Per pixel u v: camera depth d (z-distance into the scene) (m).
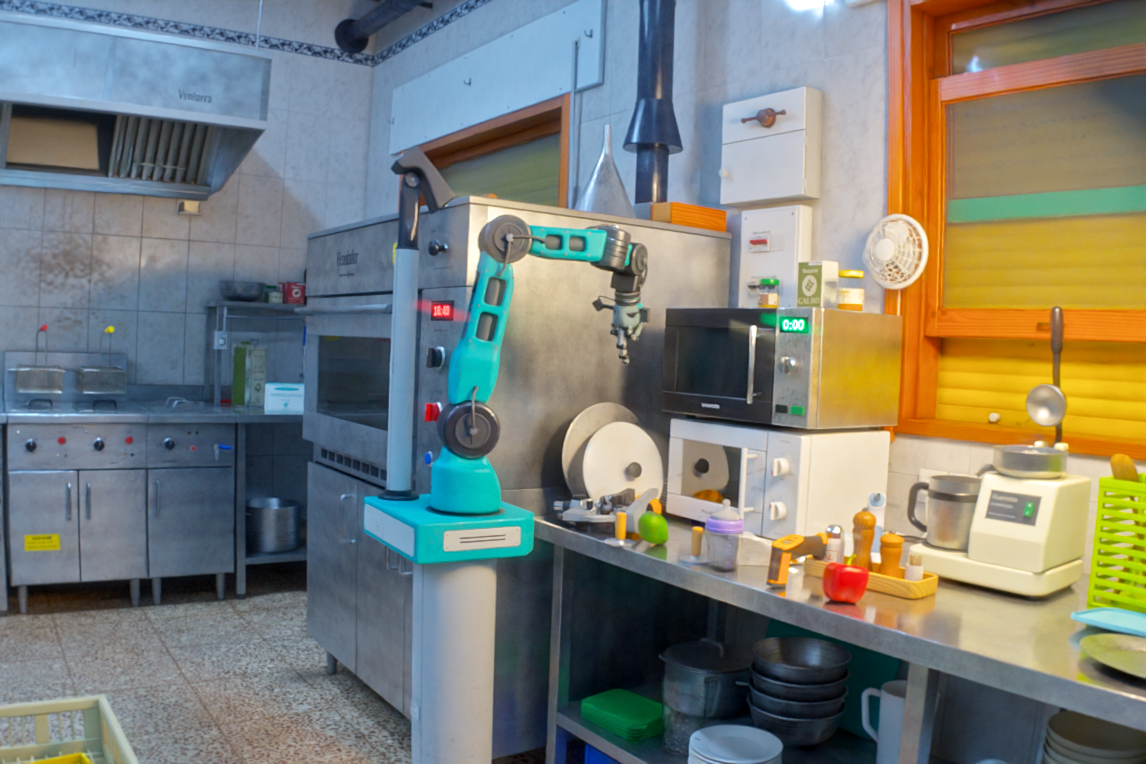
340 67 5.037
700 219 2.711
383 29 5.061
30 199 4.135
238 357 4.362
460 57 4.229
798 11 2.590
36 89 3.237
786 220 2.560
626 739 2.195
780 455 2.086
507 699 2.395
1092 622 1.398
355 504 2.905
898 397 2.221
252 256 4.819
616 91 3.297
